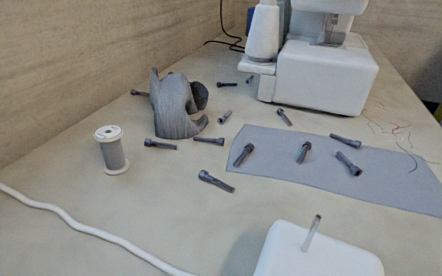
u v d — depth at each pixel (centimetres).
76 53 43.7
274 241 19.8
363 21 115.5
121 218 26.0
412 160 36.9
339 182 32.1
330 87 43.6
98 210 26.7
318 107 46.1
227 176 32.1
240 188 30.4
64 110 43.9
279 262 18.2
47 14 37.4
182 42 80.9
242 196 29.4
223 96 52.0
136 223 25.6
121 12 51.9
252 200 28.9
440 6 104.5
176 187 30.0
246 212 27.5
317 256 18.8
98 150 35.1
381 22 113.6
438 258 24.1
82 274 21.2
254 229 25.7
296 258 18.6
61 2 39.0
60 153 34.1
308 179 32.3
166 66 74.5
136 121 42.1
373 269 18.2
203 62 69.9
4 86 34.0
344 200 29.7
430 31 109.8
